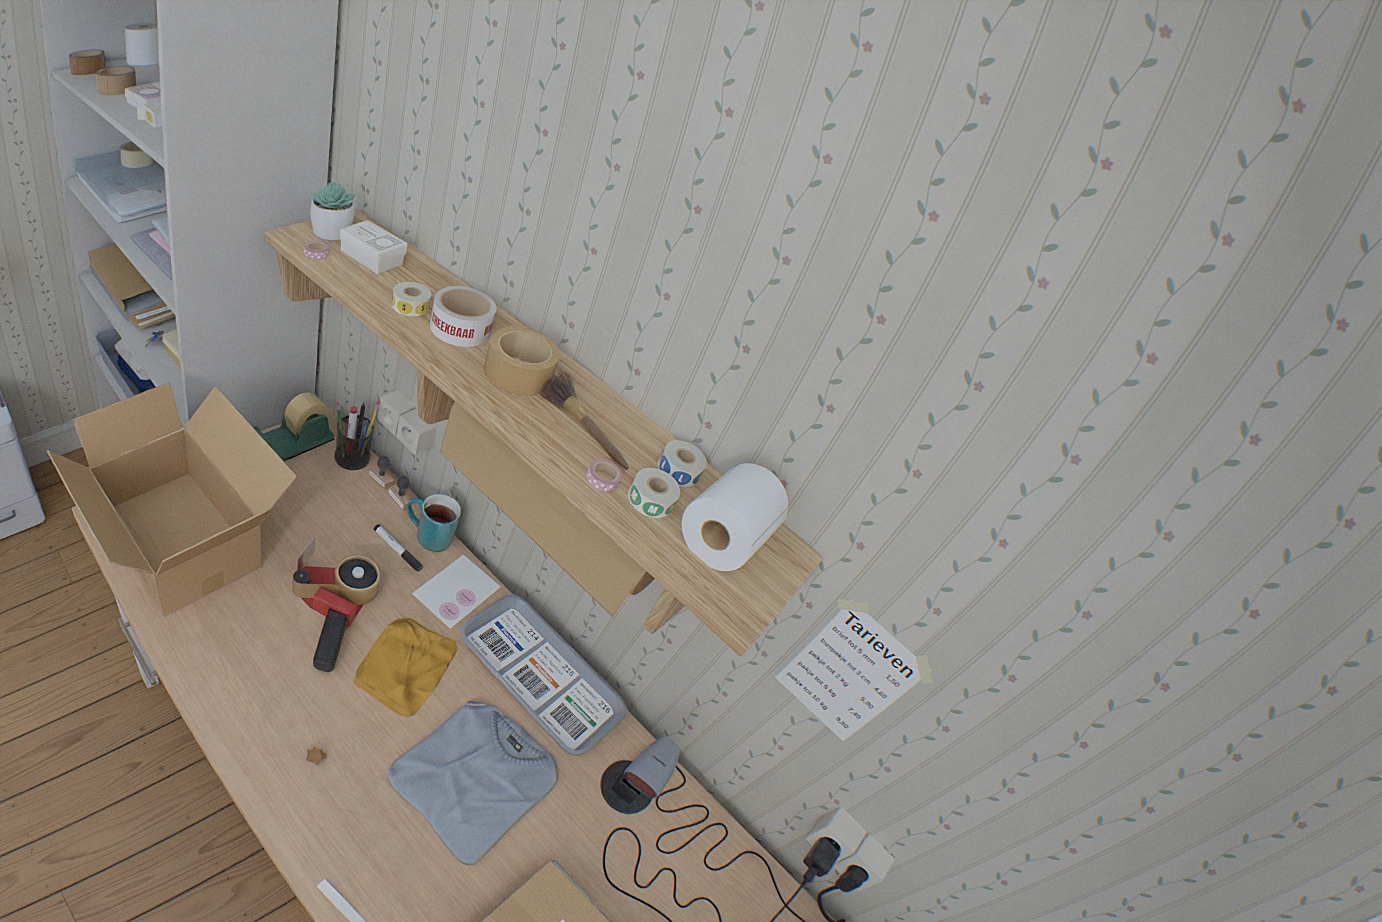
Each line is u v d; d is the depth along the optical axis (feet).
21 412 7.985
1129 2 1.040
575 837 3.210
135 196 6.021
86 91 5.235
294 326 5.406
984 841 2.014
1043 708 1.765
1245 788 1.027
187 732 6.081
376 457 5.332
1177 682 1.291
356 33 3.997
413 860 3.124
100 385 8.241
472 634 4.183
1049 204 1.462
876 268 2.054
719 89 2.331
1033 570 1.764
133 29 5.665
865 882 2.469
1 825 5.160
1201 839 1.152
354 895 2.974
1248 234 0.947
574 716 3.759
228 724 3.659
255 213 4.569
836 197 2.098
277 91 4.100
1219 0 0.817
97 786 5.575
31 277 7.085
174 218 4.231
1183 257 1.137
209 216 4.374
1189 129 1.019
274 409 5.835
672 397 3.054
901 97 1.763
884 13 1.694
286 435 5.370
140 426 4.586
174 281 4.544
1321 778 0.776
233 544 4.161
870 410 2.231
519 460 3.352
